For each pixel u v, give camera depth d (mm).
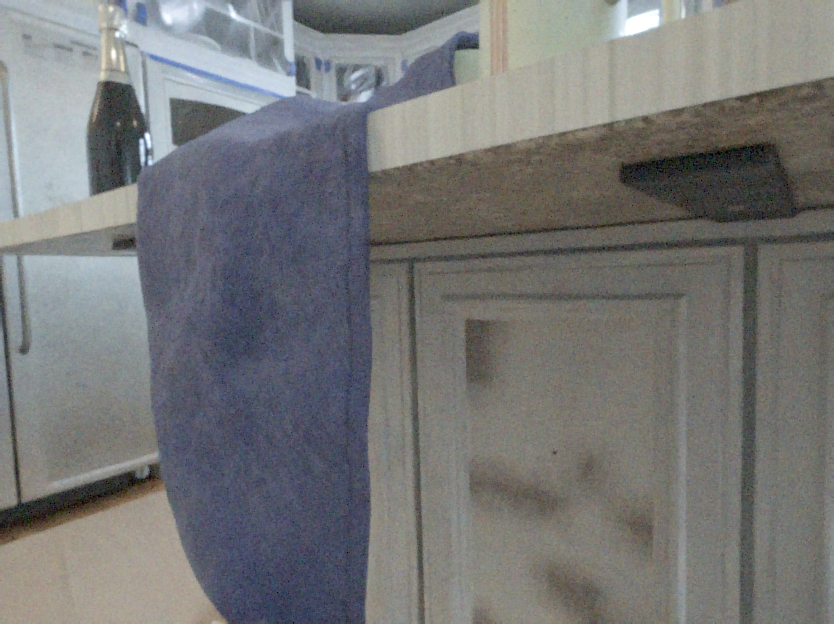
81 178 1866
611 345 609
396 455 816
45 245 639
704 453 548
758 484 520
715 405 538
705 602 558
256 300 317
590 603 648
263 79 2580
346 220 280
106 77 740
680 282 550
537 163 252
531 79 214
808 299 485
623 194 363
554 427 660
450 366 736
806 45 159
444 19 3085
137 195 404
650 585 602
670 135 207
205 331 331
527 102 216
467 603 760
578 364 635
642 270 572
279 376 313
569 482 654
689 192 299
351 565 304
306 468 310
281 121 440
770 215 448
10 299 1709
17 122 1715
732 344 525
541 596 690
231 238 319
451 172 267
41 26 1761
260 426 323
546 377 662
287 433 312
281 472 318
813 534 496
